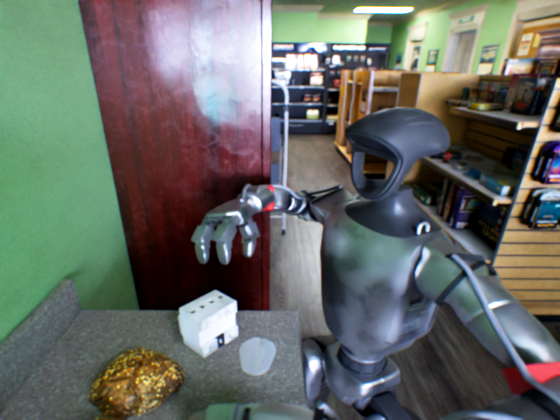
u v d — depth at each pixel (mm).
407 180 2843
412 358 1656
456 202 2037
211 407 374
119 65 753
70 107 680
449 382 1530
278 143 2587
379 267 536
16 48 535
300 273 2339
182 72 759
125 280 953
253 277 999
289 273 2339
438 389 1497
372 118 499
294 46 6334
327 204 688
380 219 562
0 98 503
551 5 4476
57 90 638
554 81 1364
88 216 754
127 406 475
